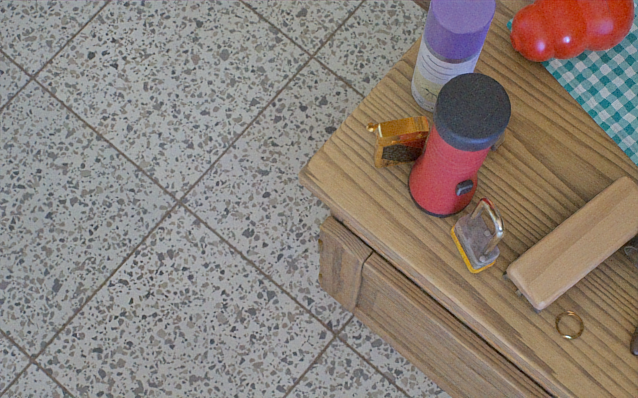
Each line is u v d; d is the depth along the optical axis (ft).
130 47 4.708
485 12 2.170
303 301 4.370
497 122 2.015
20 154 4.560
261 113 4.621
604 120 2.634
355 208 2.571
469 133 2.009
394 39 4.719
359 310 3.956
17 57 4.694
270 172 4.535
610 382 2.448
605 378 2.450
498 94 2.032
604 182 2.591
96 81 4.660
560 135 2.627
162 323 4.343
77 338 4.325
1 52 4.707
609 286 2.514
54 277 4.400
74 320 4.347
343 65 4.682
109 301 4.370
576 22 2.503
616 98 2.651
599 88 2.659
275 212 4.483
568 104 2.651
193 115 4.613
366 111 2.646
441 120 2.020
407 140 2.415
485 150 2.143
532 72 2.677
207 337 4.326
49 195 4.505
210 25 4.740
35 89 4.649
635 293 2.509
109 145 4.572
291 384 4.270
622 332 2.482
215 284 4.391
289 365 4.292
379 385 4.269
